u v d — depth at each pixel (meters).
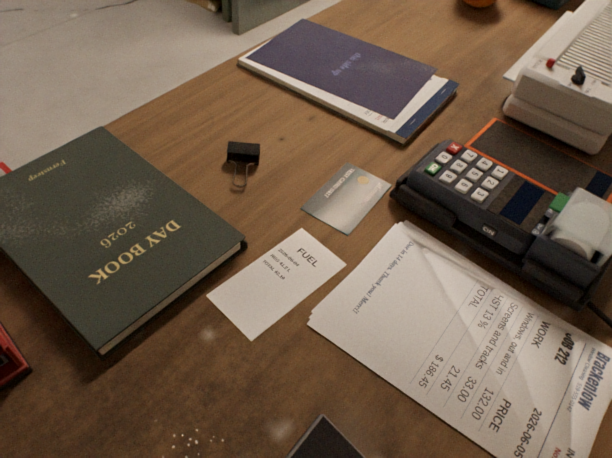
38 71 1.857
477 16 0.767
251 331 0.388
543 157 0.535
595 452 0.345
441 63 0.668
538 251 0.418
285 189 0.492
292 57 0.633
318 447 0.263
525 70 0.545
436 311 0.411
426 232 0.468
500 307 0.418
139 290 0.384
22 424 0.331
